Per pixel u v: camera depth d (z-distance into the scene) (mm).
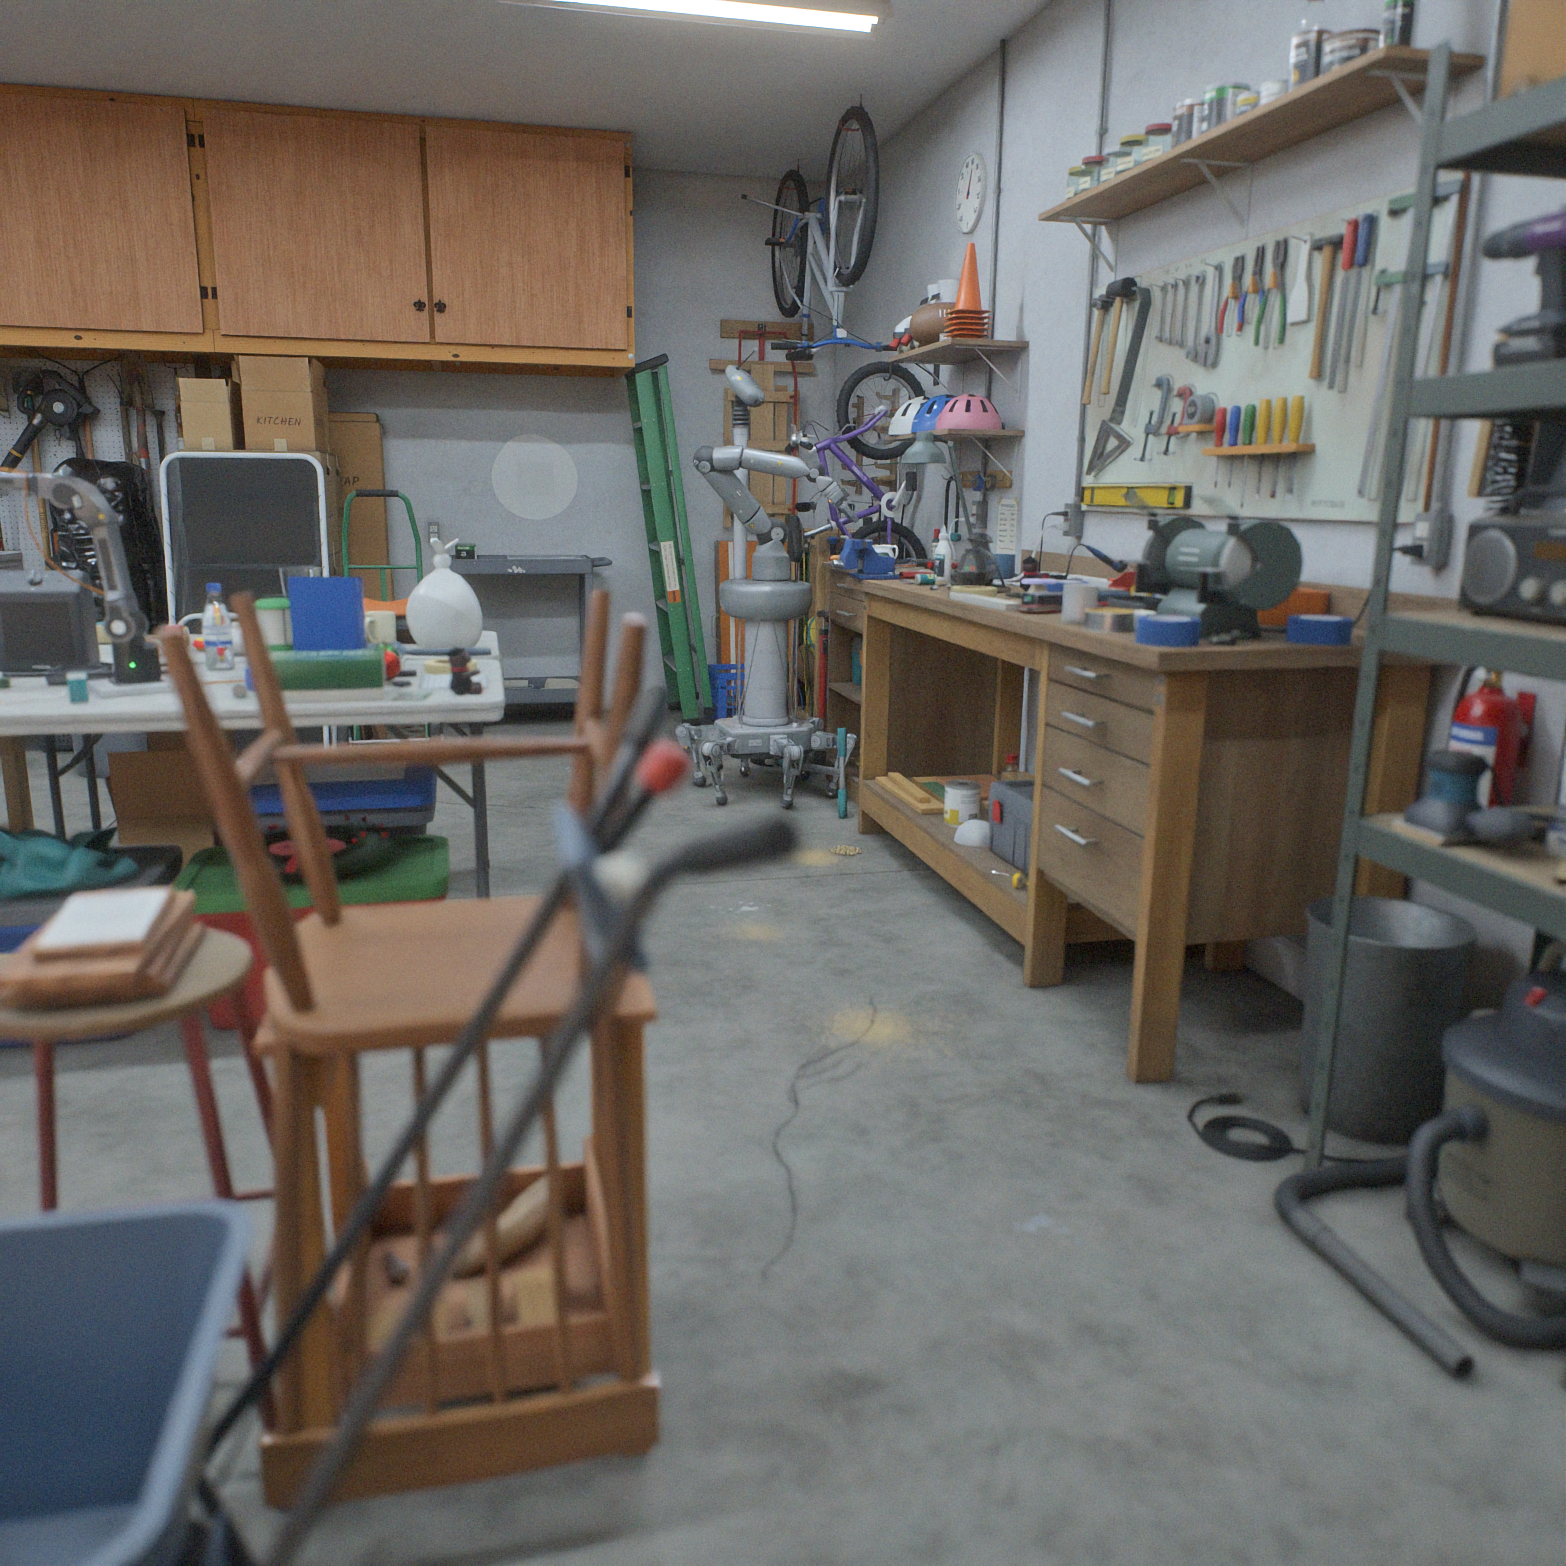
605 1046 1376
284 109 5298
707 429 6632
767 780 5212
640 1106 1460
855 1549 1427
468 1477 1358
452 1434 1343
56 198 5152
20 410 5738
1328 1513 1486
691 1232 2032
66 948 1362
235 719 2523
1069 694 2783
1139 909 2514
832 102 5165
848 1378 1702
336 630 2841
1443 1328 1820
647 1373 1540
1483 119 1754
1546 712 2287
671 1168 2223
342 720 2571
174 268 5306
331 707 2557
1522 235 1774
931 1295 1880
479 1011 1050
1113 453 3740
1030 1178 2205
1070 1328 1810
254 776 1321
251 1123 2361
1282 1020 2885
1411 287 1898
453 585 3365
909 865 4048
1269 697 2483
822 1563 1408
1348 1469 1554
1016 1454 1571
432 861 2916
